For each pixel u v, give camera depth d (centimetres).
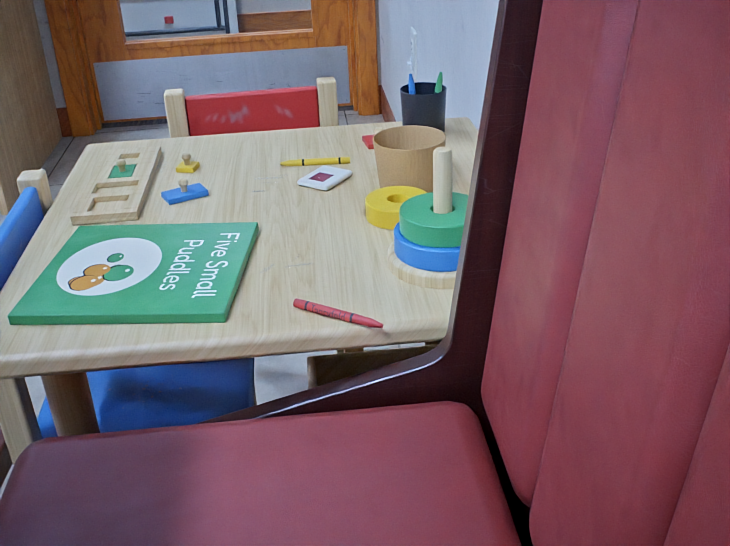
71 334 73.8
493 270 67.9
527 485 59.1
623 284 42.1
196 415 98.4
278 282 80.6
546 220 54.1
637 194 40.7
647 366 39.3
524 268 58.6
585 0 47.8
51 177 246.4
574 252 50.6
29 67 250.0
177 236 88.1
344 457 65.1
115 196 98.9
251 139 117.7
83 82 271.3
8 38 233.3
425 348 125.2
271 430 68.3
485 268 67.7
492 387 66.4
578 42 48.9
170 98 129.4
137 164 107.7
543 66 55.2
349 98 291.1
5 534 59.2
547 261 53.8
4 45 229.7
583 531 46.7
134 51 276.4
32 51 254.0
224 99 131.2
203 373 105.9
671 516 39.3
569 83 50.3
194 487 62.7
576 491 47.9
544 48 55.0
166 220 94.5
